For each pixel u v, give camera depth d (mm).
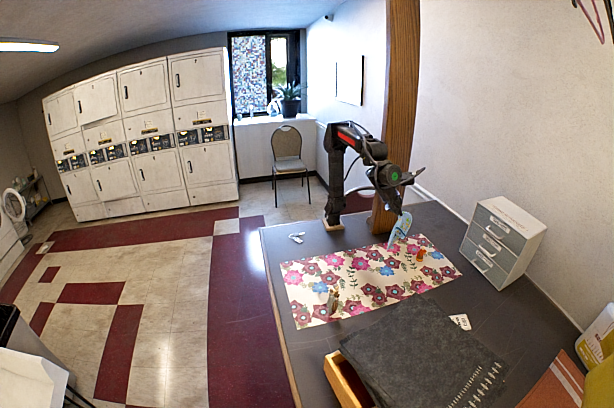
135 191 2733
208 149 2779
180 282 1924
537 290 629
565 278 523
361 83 1984
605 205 356
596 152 374
